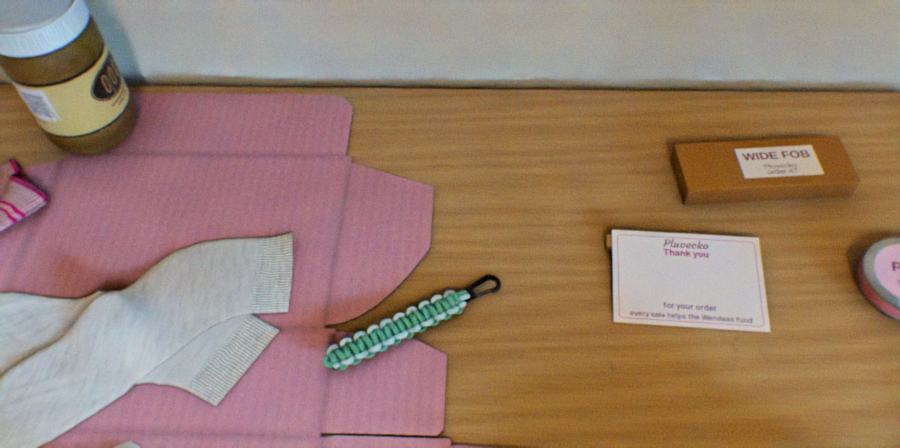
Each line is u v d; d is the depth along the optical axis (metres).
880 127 0.635
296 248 0.570
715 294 0.538
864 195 0.593
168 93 0.674
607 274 0.554
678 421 0.487
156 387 0.505
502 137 0.638
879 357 0.510
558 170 0.615
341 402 0.496
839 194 0.589
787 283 0.546
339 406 0.495
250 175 0.614
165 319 0.529
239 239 0.574
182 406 0.497
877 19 0.625
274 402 0.497
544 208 0.592
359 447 0.478
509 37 0.654
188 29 0.659
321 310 0.538
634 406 0.493
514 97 0.666
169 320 0.529
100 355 0.510
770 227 0.576
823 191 0.585
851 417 0.486
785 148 0.599
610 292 0.545
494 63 0.677
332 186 0.606
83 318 0.521
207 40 0.668
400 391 0.500
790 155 0.595
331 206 0.594
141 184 0.611
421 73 0.690
